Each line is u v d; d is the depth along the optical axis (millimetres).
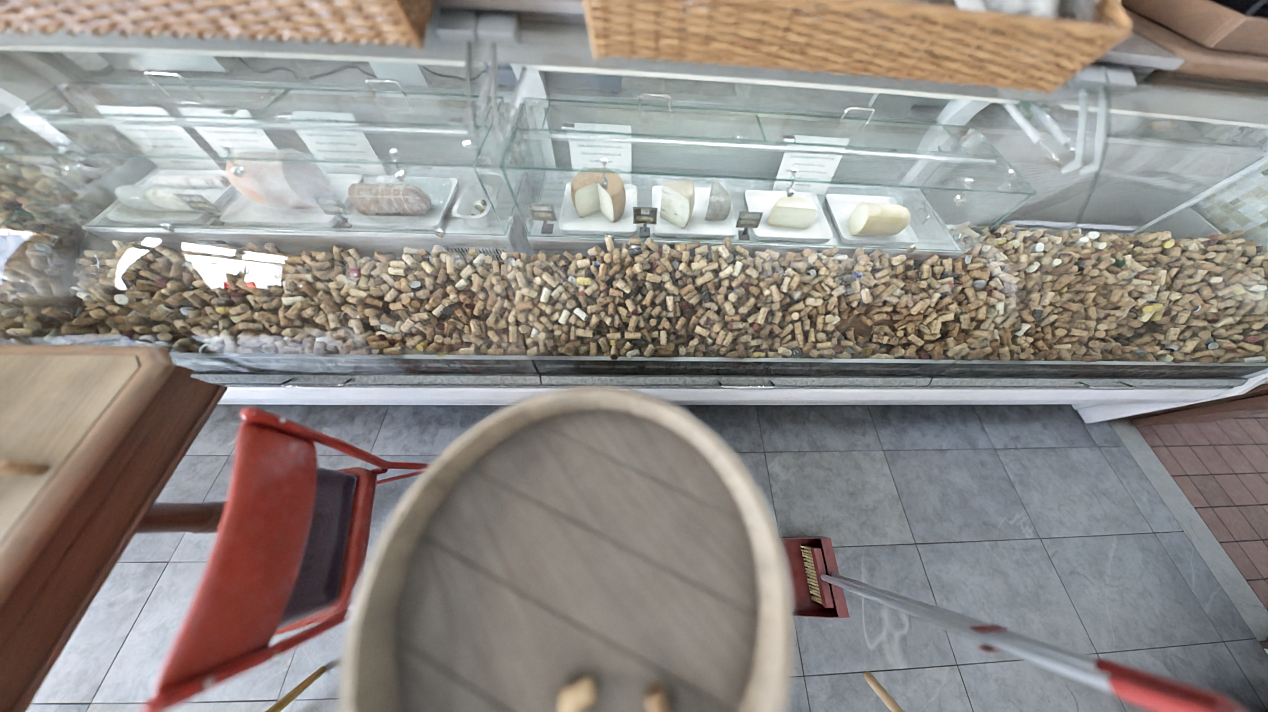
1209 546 1278
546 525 423
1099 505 1333
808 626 1078
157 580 1016
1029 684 1037
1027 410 1530
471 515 423
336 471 735
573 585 394
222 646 413
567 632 372
